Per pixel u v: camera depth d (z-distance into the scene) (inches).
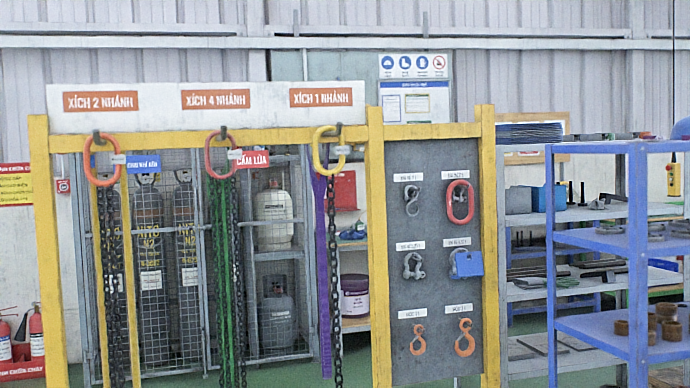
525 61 235.55
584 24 241.47
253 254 181.33
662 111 253.04
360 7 217.58
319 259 99.91
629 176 79.95
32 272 189.23
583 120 244.63
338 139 92.82
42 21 192.73
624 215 119.88
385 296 98.65
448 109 220.26
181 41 194.57
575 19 240.04
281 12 210.54
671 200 248.96
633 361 81.19
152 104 88.77
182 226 188.24
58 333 86.35
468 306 103.72
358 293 197.46
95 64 197.44
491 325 103.89
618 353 84.07
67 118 85.97
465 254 98.59
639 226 79.27
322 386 168.11
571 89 241.63
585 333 90.90
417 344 101.80
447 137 99.77
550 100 240.68
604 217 118.73
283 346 193.34
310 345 185.61
